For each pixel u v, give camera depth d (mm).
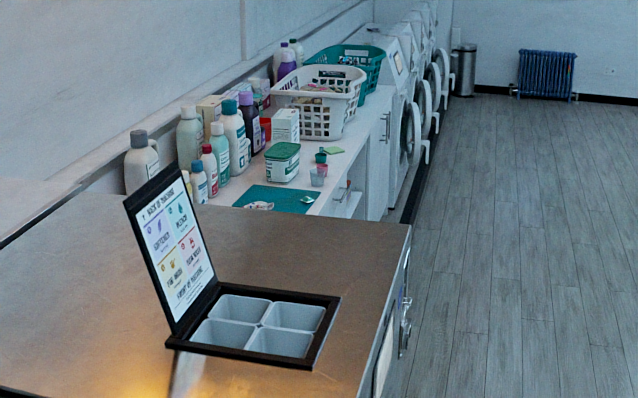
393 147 4508
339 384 1071
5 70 1986
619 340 3482
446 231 4729
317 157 2970
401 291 1520
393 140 4491
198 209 1695
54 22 2200
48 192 1799
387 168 4417
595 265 4252
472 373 3269
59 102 2287
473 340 3527
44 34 2155
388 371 1433
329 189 2717
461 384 3193
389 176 4589
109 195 1778
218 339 1264
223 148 2686
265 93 3760
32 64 2114
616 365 3282
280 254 1477
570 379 3197
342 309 1275
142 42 2816
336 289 1342
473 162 6002
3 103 1995
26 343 1158
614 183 5554
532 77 7876
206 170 2586
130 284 1355
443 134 6736
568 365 3301
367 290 1338
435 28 6774
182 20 3165
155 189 1174
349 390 1057
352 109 3535
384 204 4436
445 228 4773
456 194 5335
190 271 1244
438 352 3436
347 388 1061
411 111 4701
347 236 1557
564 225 4806
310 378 1085
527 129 6917
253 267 1424
